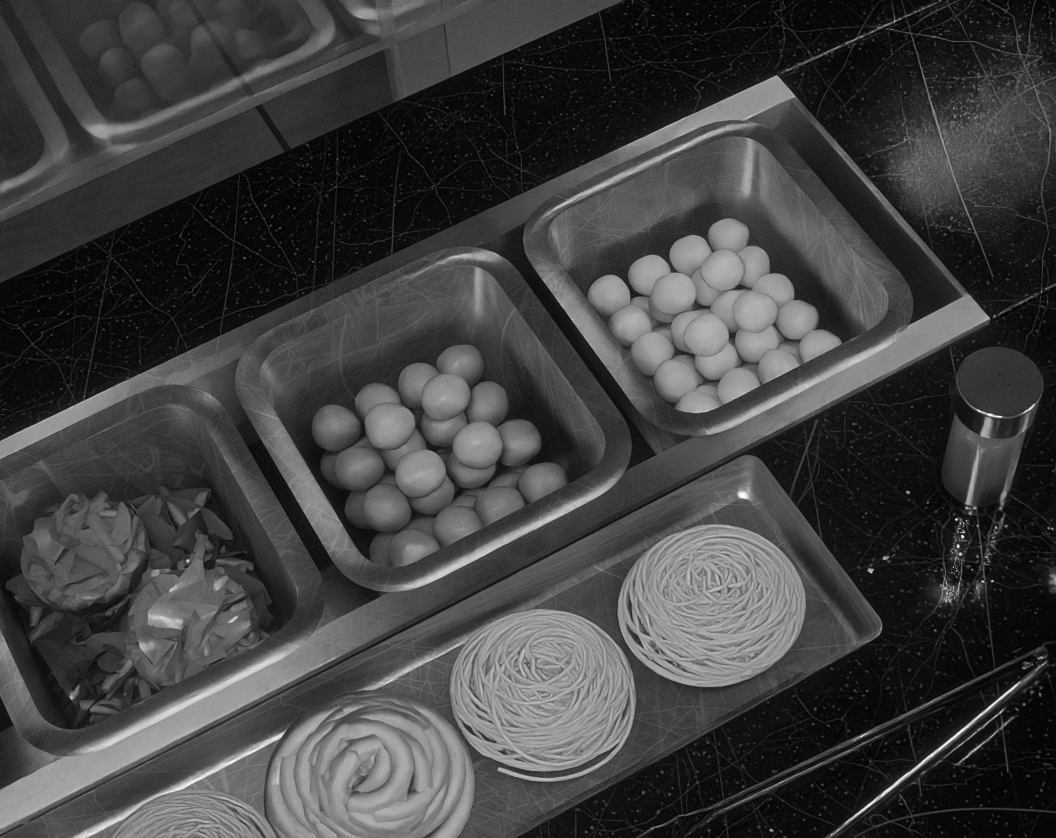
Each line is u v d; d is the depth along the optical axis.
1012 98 1.116
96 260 1.087
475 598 0.938
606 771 0.904
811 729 0.911
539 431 1.084
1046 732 0.903
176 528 1.043
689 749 0.909
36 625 1.021
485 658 0.911
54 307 1.071
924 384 1.012
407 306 1.070
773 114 1.125
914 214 1.074
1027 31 1.144
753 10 1.164
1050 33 1.143
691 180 1.116
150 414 1.027
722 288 1.088
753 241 1.151
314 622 0.951
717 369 1.072
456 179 1.104
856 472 0.986
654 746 0.910
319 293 1.063
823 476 0.986
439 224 1.087
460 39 1.517
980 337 1.027
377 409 1.033
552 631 0.912
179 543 1.023
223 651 0.967
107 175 2.314
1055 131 1.101
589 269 1.123
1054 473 0.979
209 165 2.313
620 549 0.965
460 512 1.019
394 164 1.113
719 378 1.079
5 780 1.032
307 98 2.363
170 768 0.905
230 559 1.029
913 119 1.111
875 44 1.144
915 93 1.122
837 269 1.078
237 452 1.007
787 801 0.892
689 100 1.128
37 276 1.084
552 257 1.064
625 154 1.105
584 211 1.090
